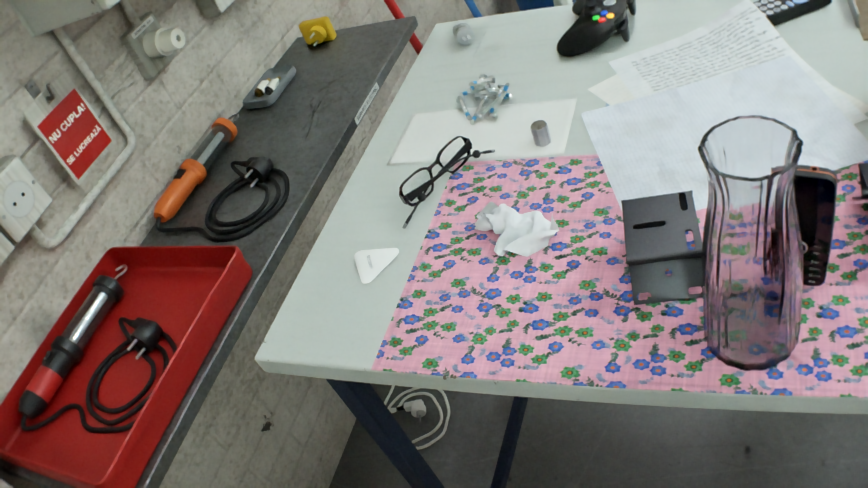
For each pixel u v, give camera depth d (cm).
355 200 87.0
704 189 68.1
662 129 76.9
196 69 121.0
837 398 48.5
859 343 50.5
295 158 111.3
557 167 78.3
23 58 88.2
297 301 77.0
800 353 52.0
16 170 83.6
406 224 79.6
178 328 89.6
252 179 109.5
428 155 88.6
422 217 80.2
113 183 104.2
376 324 70.4
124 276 103.3
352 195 87.9
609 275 64.6
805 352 51.9
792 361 51.8
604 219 70.0
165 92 114.2
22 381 86.9
